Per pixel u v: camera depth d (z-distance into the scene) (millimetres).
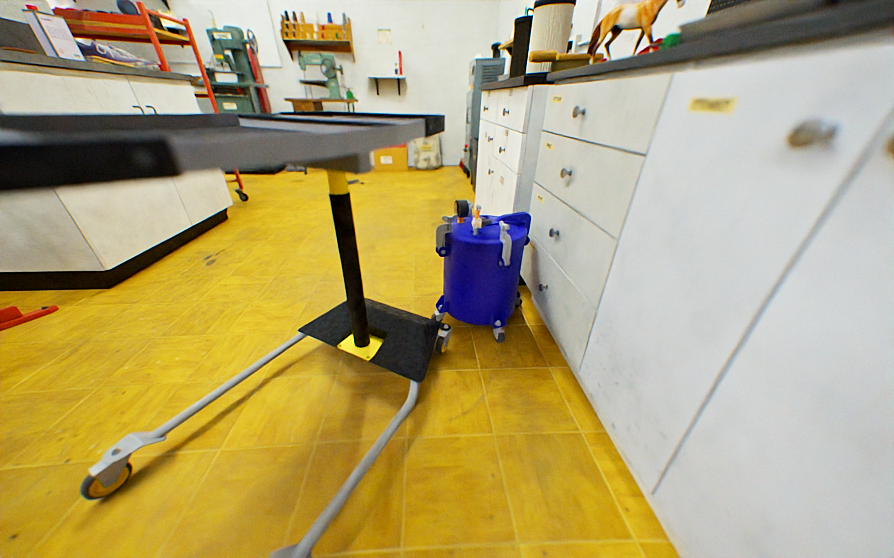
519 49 1545
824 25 364
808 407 381
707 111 495
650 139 610
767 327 417
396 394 996
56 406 985
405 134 583
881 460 331
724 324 471
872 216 329
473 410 945
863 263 335
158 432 816
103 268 1496
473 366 1099
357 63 3828
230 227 2293
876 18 328
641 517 717
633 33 1400
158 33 2109
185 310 1402
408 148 4294
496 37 3770
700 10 1085
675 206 552
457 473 789
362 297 952
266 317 1354
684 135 535
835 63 357
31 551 688
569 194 932
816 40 390
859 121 338
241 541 681
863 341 336
